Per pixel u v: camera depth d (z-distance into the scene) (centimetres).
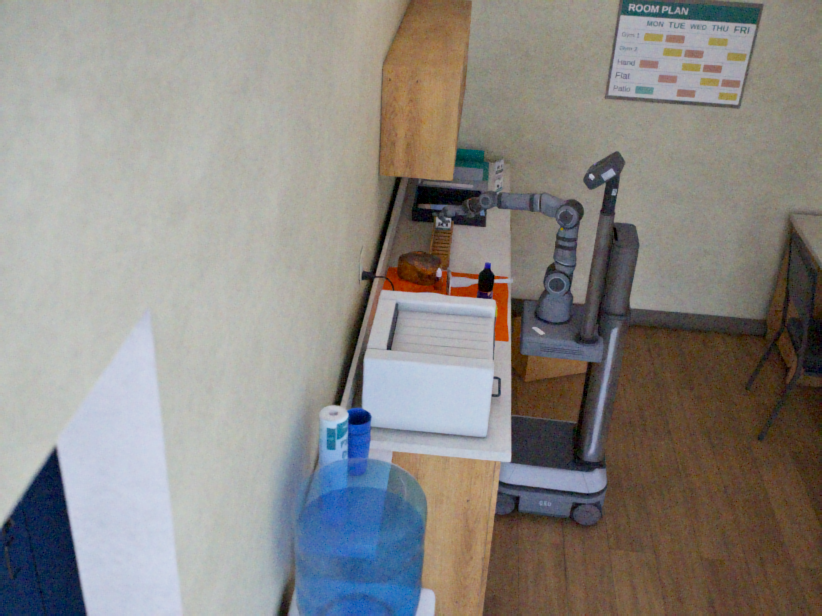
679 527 383.5
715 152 472.5
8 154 72.1
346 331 296.0
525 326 349.4
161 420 115.8
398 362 270.5
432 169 350.7
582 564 362.7
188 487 130.6
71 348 87.0
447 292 357.3
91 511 124.4
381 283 357.1
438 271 357.7
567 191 490.0
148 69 100.7
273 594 205.8
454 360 272.3
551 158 481.9
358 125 281.0
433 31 378.9
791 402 466.0
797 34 440.6
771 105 458.2
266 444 183.2
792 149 468.1
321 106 212.5
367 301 353.0
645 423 444.7
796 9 435.2
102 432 117.5
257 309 164.6
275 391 187.7
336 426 215.2
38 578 223.3
